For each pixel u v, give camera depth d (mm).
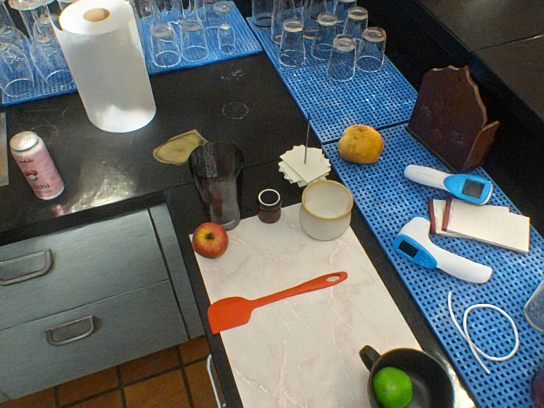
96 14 896
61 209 886
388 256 819
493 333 742
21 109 1055
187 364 1638
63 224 895
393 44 1214
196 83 1114
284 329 741
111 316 1256
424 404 662
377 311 760
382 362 666
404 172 910
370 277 798
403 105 1057
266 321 749
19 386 1367
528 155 887
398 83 1104
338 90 1095
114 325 1296
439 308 758
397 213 873
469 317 749
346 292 781
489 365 705
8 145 986
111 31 841
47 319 1164
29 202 895
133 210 933
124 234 1025
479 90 964
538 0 1041
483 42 944
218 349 724
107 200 899
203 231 779
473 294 779
